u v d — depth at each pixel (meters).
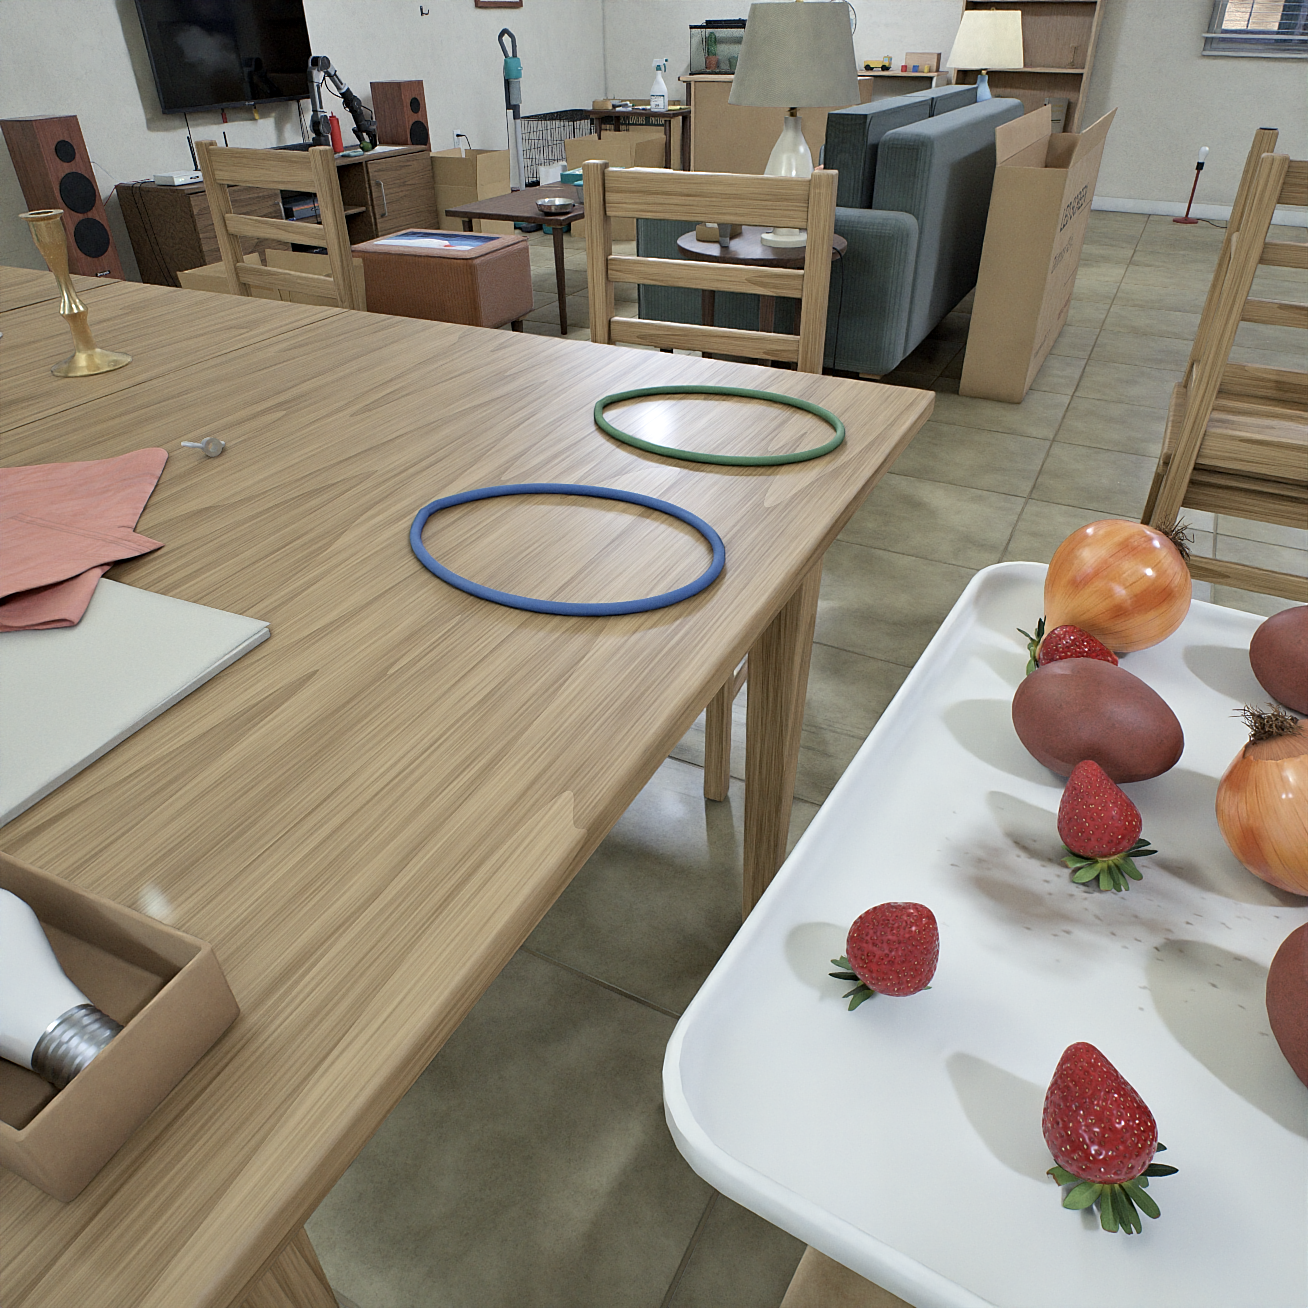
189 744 0.484
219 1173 0.302
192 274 2.696
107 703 0.504
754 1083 0.334
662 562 0.638
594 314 1.584
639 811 1.516
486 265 3.165
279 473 0.774
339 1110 0.320
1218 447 1.429
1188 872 0.412
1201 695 0.518
